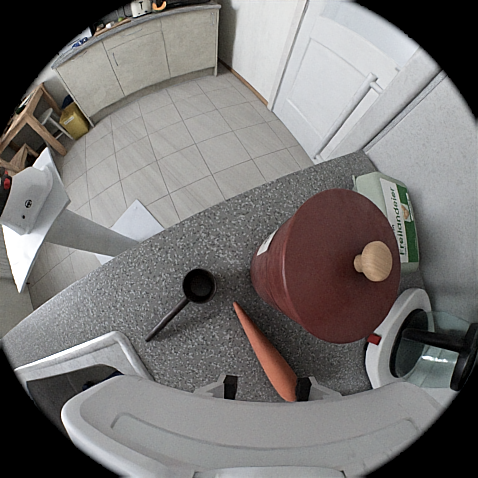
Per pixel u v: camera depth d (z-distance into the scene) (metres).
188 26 0.730
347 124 0.837
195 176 1.205
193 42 0.925
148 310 0.198
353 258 0.095
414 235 0.183
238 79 1.480
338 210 0.101
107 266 0.201
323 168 0.263
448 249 0.188
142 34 0.619
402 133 0.197
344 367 0.208
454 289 0.181
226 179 1.224
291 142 1.354
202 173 1.214
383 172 0.283
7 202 0.161
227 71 1.504
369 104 0.619
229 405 0.072
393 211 0.183
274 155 1.306
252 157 1.280
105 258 1.020
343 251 0.095
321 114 0.968
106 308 0.190
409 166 0.218
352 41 0.405
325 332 0.088
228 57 1.360
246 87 1.457
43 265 0.927
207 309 0.207
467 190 0.119
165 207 1.143
